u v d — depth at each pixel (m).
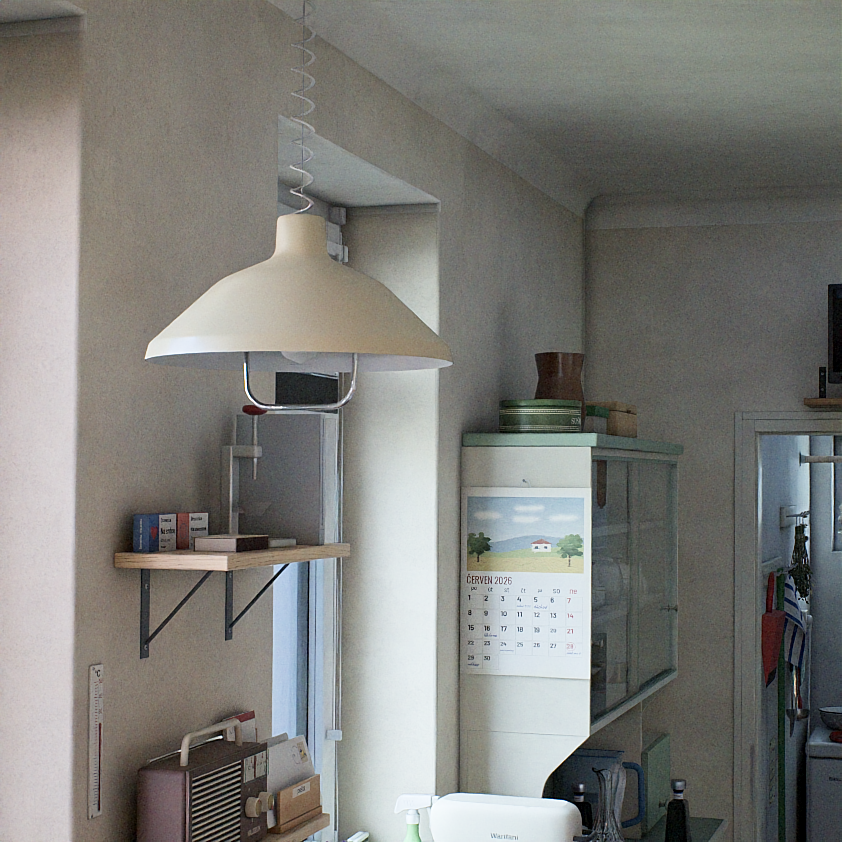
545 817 3.327
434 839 3.414
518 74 3.503
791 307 4.827
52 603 2.151
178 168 2.428
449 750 3.694
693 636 4.882
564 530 3.700
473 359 3.886
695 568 4.887
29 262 2.179
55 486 2.155
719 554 4.867
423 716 3.612
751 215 4.872
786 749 5.995
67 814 2.134
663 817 4.763
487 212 4.006
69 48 2.172
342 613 3.677
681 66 3.423
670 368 4.930
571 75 3.508
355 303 1.940
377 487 3.662
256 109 2.697
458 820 3.383
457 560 3.757
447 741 3.680
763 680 5.308
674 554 4.809
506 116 3.913
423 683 3.614
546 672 3.700
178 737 2.420
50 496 2.157
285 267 1.980
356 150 3.141
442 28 3.147
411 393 3.645
